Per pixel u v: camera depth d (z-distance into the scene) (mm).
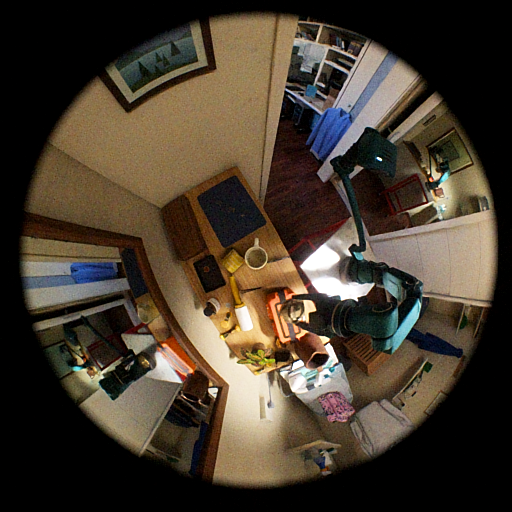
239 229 564
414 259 777
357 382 879
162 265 418
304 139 1585
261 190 1000
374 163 139
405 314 116
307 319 556
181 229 500
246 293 555
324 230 877
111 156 168
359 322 145
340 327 171
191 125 269
